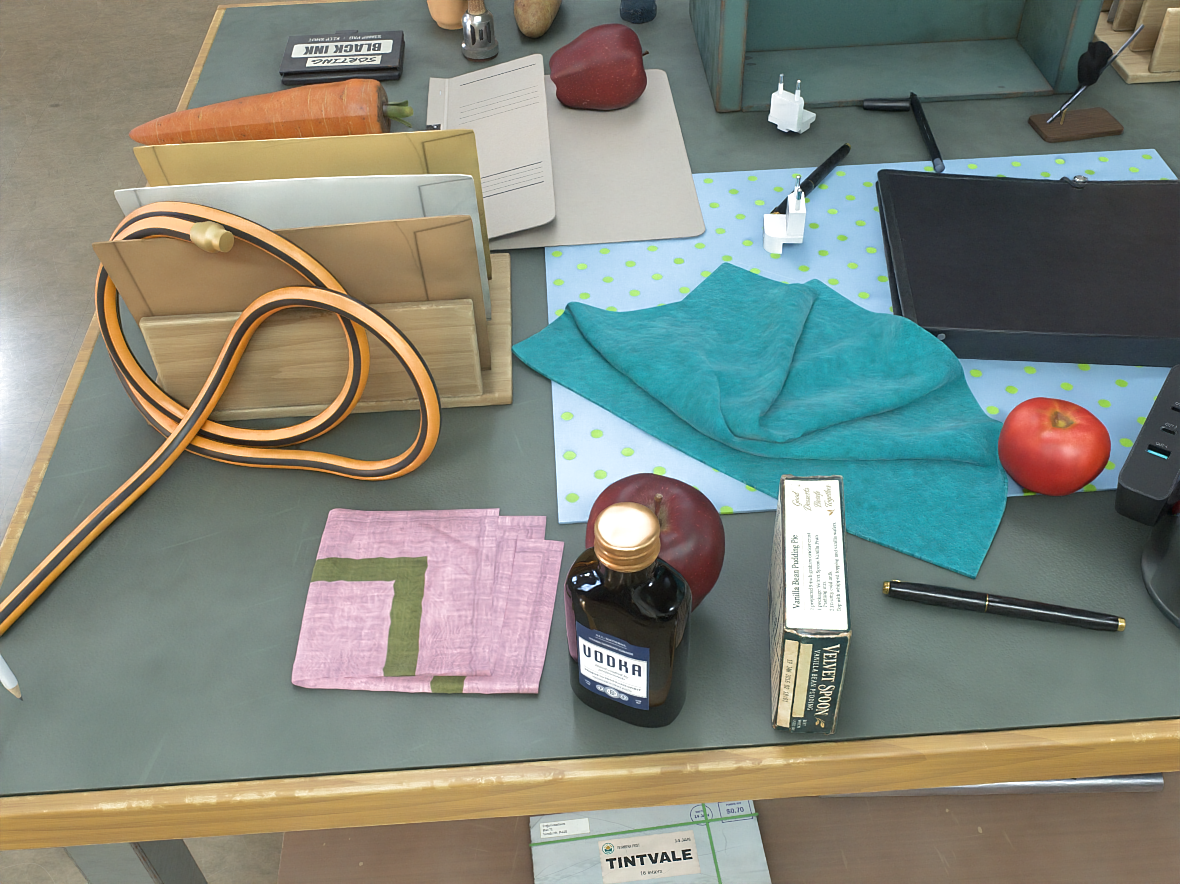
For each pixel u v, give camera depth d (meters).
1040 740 0.620
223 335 0.762
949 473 0.755
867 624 0.676
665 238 0.955
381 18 1.278
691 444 0.781
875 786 0.638
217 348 0.769
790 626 0.568
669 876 1.120
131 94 2.861
